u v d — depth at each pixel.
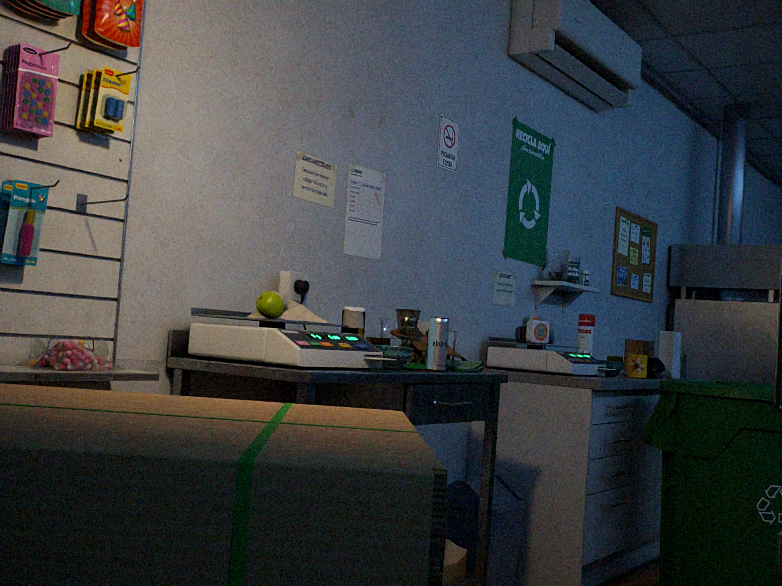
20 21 2.004
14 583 0.812
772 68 5.160
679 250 5.685
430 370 2.655
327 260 2.940
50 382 2.117
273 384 2.749
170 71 2.379
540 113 4.176
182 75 2.413
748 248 5.457
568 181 4.455
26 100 1.953
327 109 2.914
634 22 4.596
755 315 5.405
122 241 2.248
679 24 4.582
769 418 3.323
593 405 3.481
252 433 1.035
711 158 6.437
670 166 5.710
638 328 5.337
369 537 0.830
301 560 0.827
